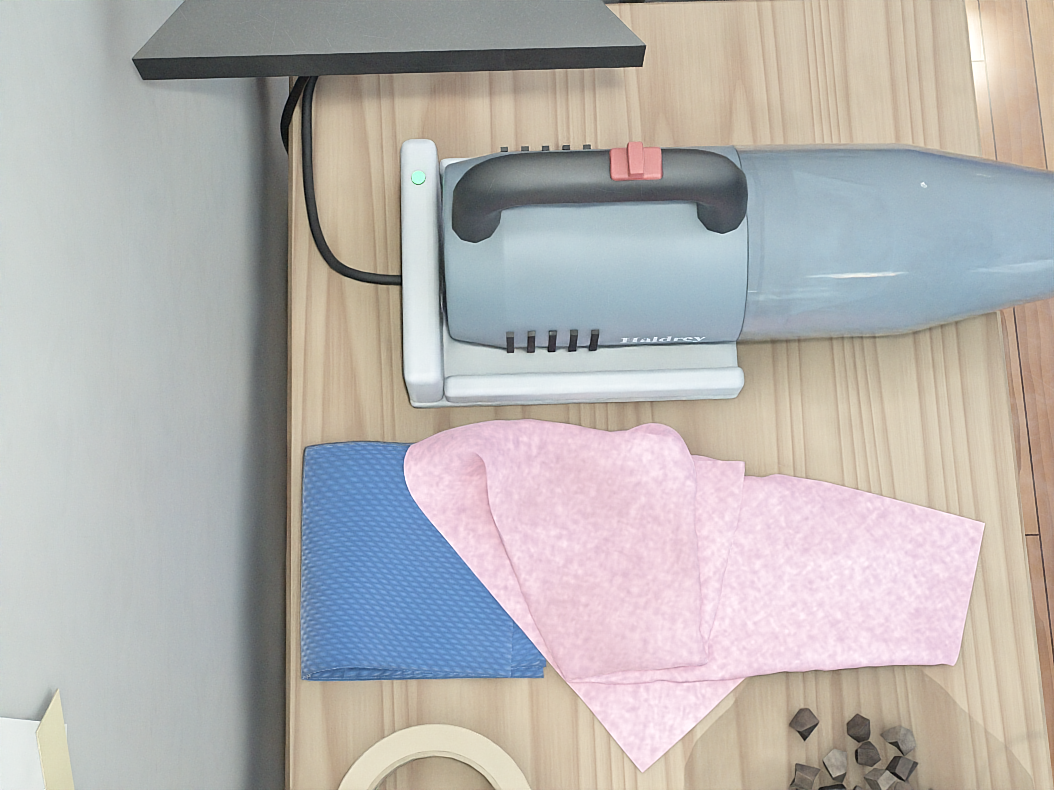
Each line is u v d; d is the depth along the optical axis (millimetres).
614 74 906
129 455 578
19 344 451
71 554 498
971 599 832
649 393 836
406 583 820
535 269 759
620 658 804
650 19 914
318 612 804
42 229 477
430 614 820
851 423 855
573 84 904
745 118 899
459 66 574
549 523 832
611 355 853
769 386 860
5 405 437
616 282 763
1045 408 1682
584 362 852
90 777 512
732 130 898
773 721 815
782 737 813
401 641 813
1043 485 1661
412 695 817
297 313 868
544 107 900
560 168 701
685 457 829
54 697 467
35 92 474
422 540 826
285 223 1014
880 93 904
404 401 856
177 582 654
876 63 909
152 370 620
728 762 810
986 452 852
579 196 706
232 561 784
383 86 903
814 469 849
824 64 908
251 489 849
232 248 812
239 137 845
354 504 821
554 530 832
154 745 604
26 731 441
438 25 561
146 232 617
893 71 907
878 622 822
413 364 800
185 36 559
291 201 885
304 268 875
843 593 828
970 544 838
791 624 820
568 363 852
